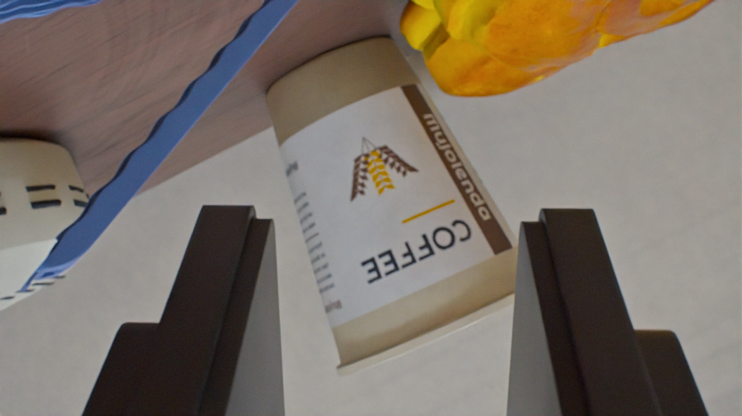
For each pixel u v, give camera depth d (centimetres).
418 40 34.5
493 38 27.7
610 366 8.1
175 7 27.3
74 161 38.2
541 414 8.9
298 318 52.6
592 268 9.4
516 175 49.3
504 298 36.7
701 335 47.2
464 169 38.9
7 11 21.5
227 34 31.4
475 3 27.2
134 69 30.8
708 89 46.7
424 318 36.4
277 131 40.2
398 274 36.8
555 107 48.7
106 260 55.5
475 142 49.8
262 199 52.9
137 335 10.0
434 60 33.8
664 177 47.4
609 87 47.9
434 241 36.9
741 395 46.8
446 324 36.1
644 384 7.9
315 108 38.4
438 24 33.4
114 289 55.5
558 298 9.2
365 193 37.5
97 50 27.9
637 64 47.6
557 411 8.0
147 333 10.0
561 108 48.6
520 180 49.2
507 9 26.3
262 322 10.0
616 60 47.8
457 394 50.4
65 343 56.4
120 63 29.7
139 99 34.1
